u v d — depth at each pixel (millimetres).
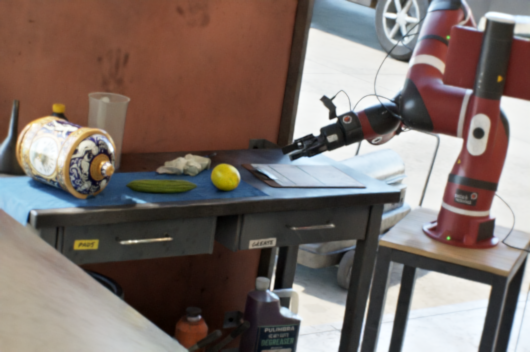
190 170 3533
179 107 3932
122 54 3754
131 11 3727
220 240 3523
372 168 5692
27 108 3623
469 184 3272
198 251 3389
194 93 3949
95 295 412
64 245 3136
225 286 4263
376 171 5709
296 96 4026
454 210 3298
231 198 3400
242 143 4120
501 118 3314
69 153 3115
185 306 4189
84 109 3736
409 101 3359
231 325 4327
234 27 3961
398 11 11606
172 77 3883
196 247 3381
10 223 479
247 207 3408
